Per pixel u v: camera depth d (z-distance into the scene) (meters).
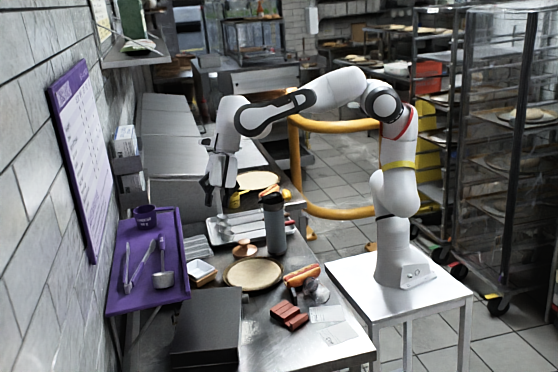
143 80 6.570
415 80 3.313
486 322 2.820
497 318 2.846
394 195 1.524
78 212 1.110
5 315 0.610
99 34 2.036
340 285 1.744
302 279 1.693
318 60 8.765
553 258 2.649
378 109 1.423
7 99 0.752
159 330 1.547
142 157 1.877
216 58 5.132
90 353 1.017
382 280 1.703
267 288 1.698
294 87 5.113
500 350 2.609
